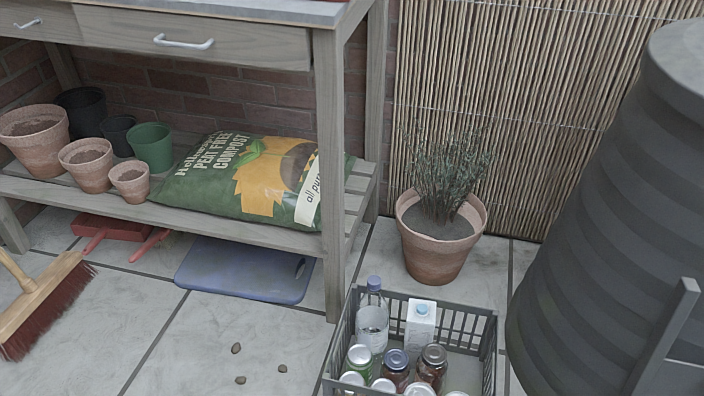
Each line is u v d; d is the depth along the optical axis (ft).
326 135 3.290
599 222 3.192
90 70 5.491
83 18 3.156
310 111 5.116
